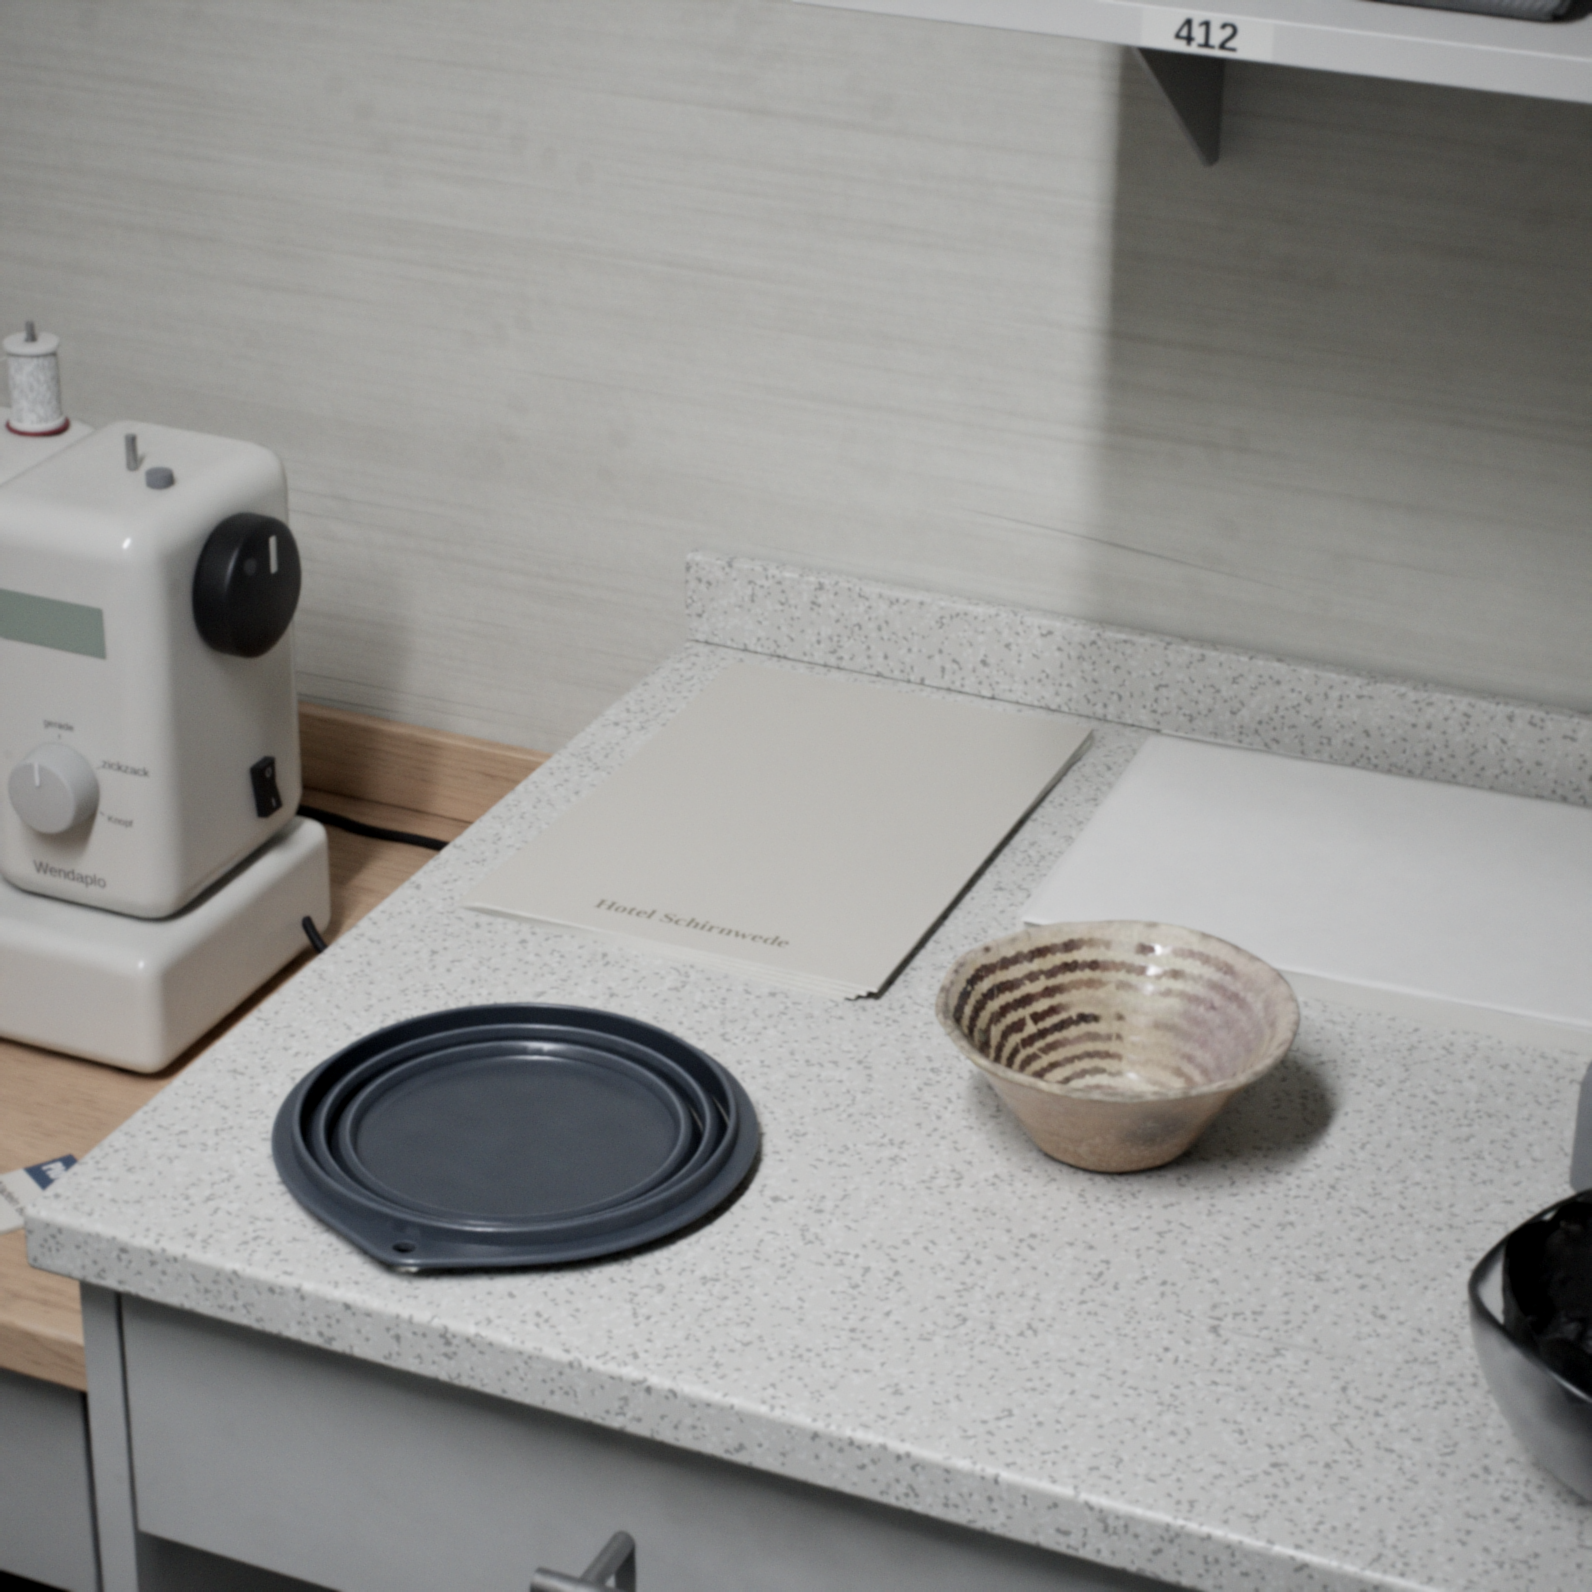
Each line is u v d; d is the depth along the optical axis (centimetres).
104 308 212.4
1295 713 190.6
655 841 180.4
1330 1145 157.9
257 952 193.7
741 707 194.2
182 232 208.2
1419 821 182.7
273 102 202.4
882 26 186.3
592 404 201.9
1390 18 137.1
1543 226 176.8
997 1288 147.9
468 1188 153.2
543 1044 162.3
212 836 188.1
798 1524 146.0
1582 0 139.9
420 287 203.3
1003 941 160.2
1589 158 174.6
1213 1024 159.3
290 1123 156.0
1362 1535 134.1
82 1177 154.1
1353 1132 158.9
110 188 208.9
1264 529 188.9
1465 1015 166.5
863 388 194.9
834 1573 146.3
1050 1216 152.7
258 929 193.3
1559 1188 155.2
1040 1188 154.5
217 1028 193.3
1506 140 175.9
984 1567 143.1
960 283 190.2
